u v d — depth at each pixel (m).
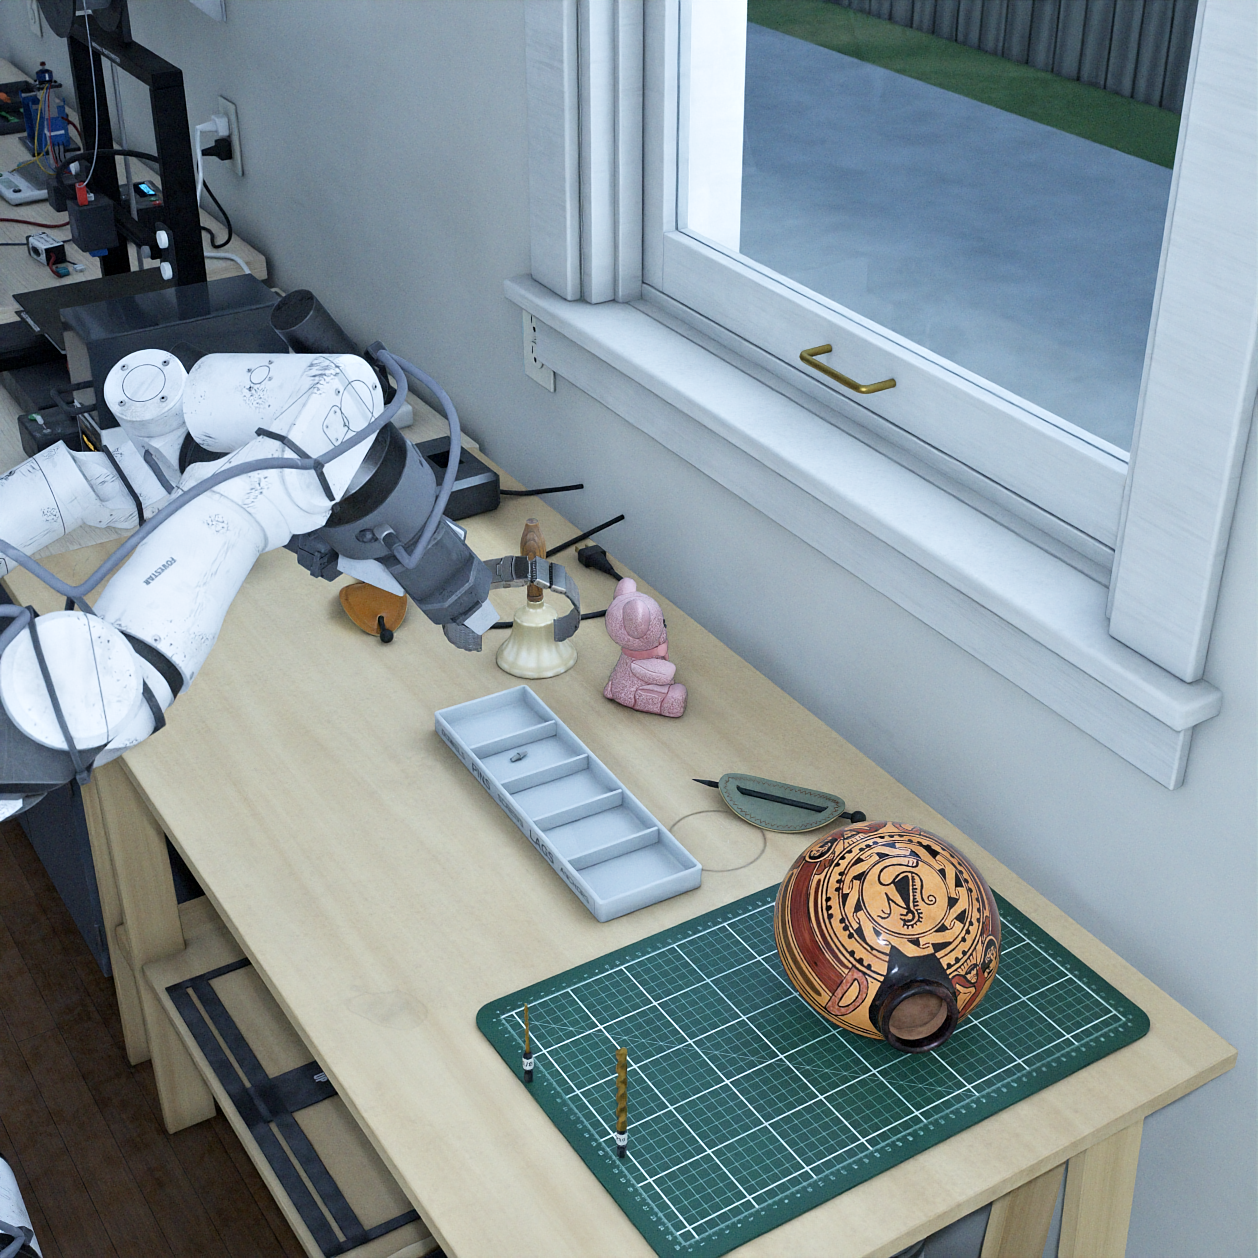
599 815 1.653
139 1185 2.263
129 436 1.445
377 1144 1.332
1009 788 1.658
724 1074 1.379
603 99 1.963
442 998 1.454
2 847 2.839
